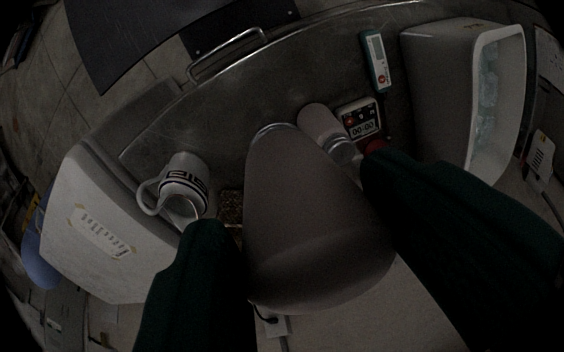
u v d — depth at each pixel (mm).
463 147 224
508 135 273
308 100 303
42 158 807
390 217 56
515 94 195
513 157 442
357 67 281
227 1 176
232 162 342
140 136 273
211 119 289
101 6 111
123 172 384
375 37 237
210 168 340
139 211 390
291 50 252
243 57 246
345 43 255
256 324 570
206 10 177
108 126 374
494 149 349
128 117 467
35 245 389
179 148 304
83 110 820
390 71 292
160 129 277
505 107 249
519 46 108
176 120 276
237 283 57
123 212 346
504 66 190
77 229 340
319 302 61
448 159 283
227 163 341
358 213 53
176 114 270
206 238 53
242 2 763
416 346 302
